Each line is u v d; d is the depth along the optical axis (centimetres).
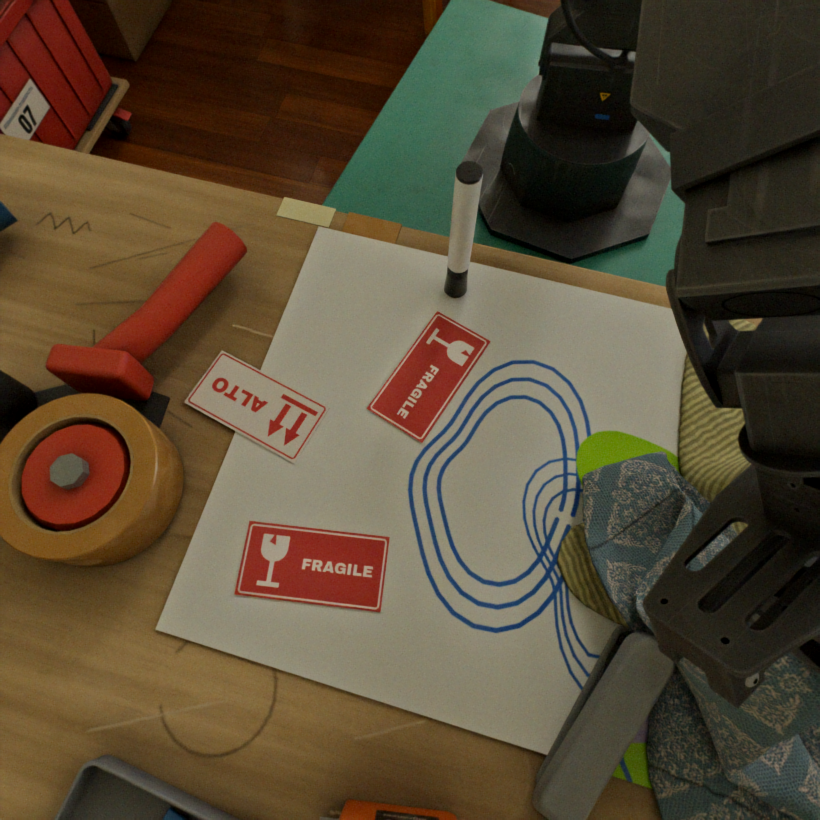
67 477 37.0
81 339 46.9
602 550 39.1
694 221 18.0
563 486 42.2
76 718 37.4
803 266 15.7
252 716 37.4
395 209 60.5
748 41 17.3
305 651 38.5
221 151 150.9
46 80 123.5
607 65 48.2
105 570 40.6
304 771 36.3
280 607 39.5
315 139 152.1
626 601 37.7
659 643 22.2
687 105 18.4
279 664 38.3
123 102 157.1
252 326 47.2
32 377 45.8
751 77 17.1
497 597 39.6
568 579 39.6
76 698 37.8
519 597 39.6
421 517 41.5
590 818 35.3
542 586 39.8
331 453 43.2
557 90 50.6
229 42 164.7
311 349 46.3
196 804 34.6
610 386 44.9
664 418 44.0
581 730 33.8
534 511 41.6
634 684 33.8
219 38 165.3
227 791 35.9
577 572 39.7
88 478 37.8
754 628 20.9
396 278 48.5
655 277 57.3
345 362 45.8
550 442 43.4
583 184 54.0
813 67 15.4
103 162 53.2
